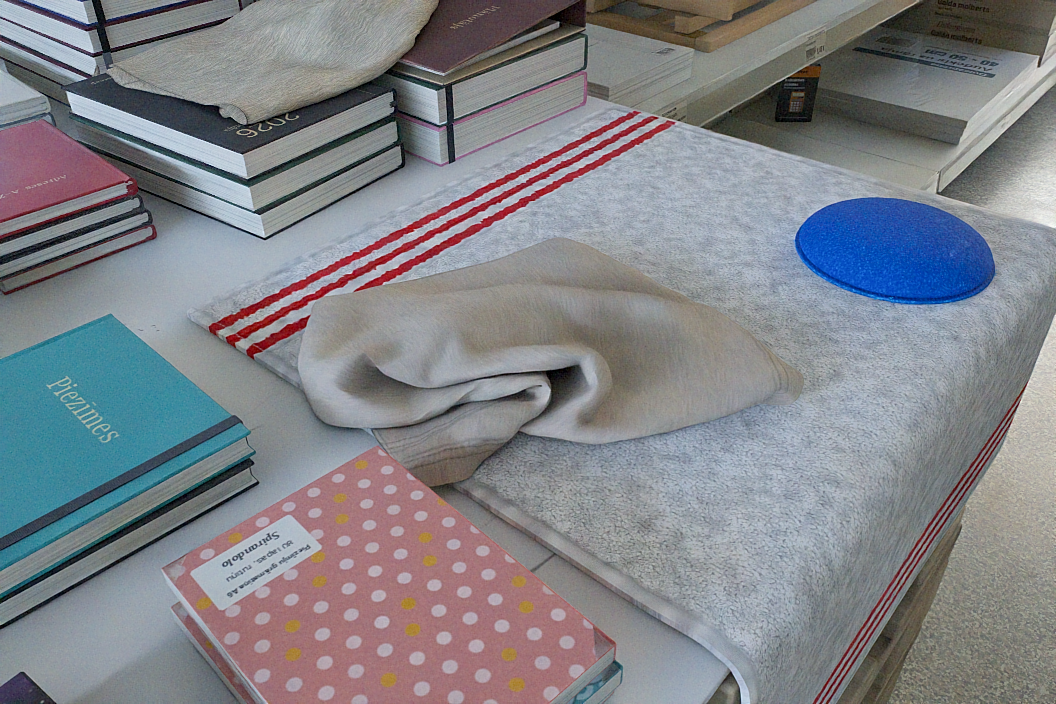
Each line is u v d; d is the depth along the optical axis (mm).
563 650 328
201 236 643
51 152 646
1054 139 2200
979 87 1945
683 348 496
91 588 390
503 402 453
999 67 2045
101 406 442
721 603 372
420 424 462
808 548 398
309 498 391
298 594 349
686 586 381
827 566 399
